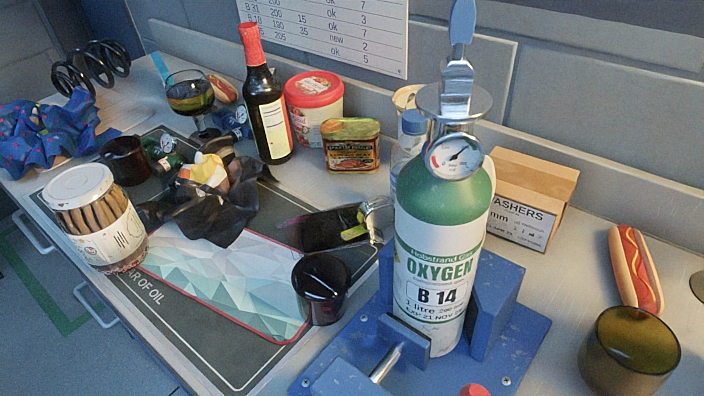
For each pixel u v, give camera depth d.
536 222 0.572
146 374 1.465
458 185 0.329
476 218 0.341
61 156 0.873
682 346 0.485
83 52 1.001
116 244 0.576
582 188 0.641
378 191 0.726
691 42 0.480
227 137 0.750
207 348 0.527
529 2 0.571
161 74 0.966
